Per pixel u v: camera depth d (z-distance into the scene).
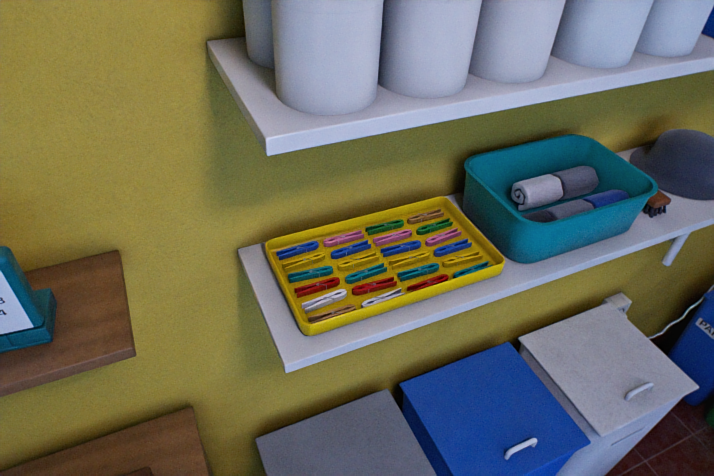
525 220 0.812
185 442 1.026
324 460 1.199
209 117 0.713
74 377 0.913
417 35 0.504
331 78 0.483
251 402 1.197
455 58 0.526
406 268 0.856
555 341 1.492
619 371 1.421
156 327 0.920
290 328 0.756
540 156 1.024
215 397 1.126
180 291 0.891
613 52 0.617
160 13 0.605
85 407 0.973
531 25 0.542
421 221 0.948
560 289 1.502
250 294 0.969
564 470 1.479
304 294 0.798
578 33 0.614
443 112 0.540
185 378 1.043
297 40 0.465
